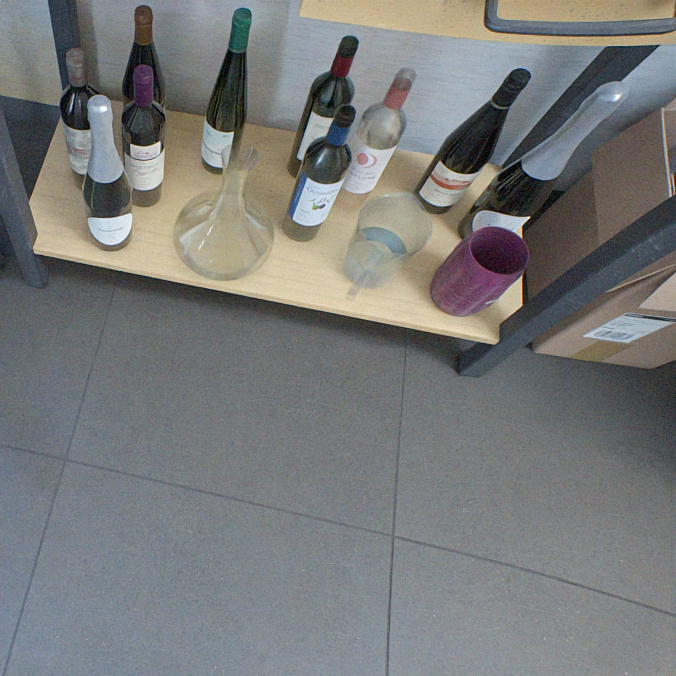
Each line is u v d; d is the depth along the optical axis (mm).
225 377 1256
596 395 1245
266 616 1080
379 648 1062
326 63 1190
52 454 1192
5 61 1367
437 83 1179
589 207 1184
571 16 599
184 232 1207
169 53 1249
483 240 1070
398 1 609
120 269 1188
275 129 1310
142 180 1151
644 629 1088
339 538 1132
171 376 1257
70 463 1185
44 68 1359
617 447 1204
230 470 1180
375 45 1136
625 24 562
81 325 1302
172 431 1210
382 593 1096
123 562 1114
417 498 1161
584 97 1070
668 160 1102
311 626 1074
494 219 1111
